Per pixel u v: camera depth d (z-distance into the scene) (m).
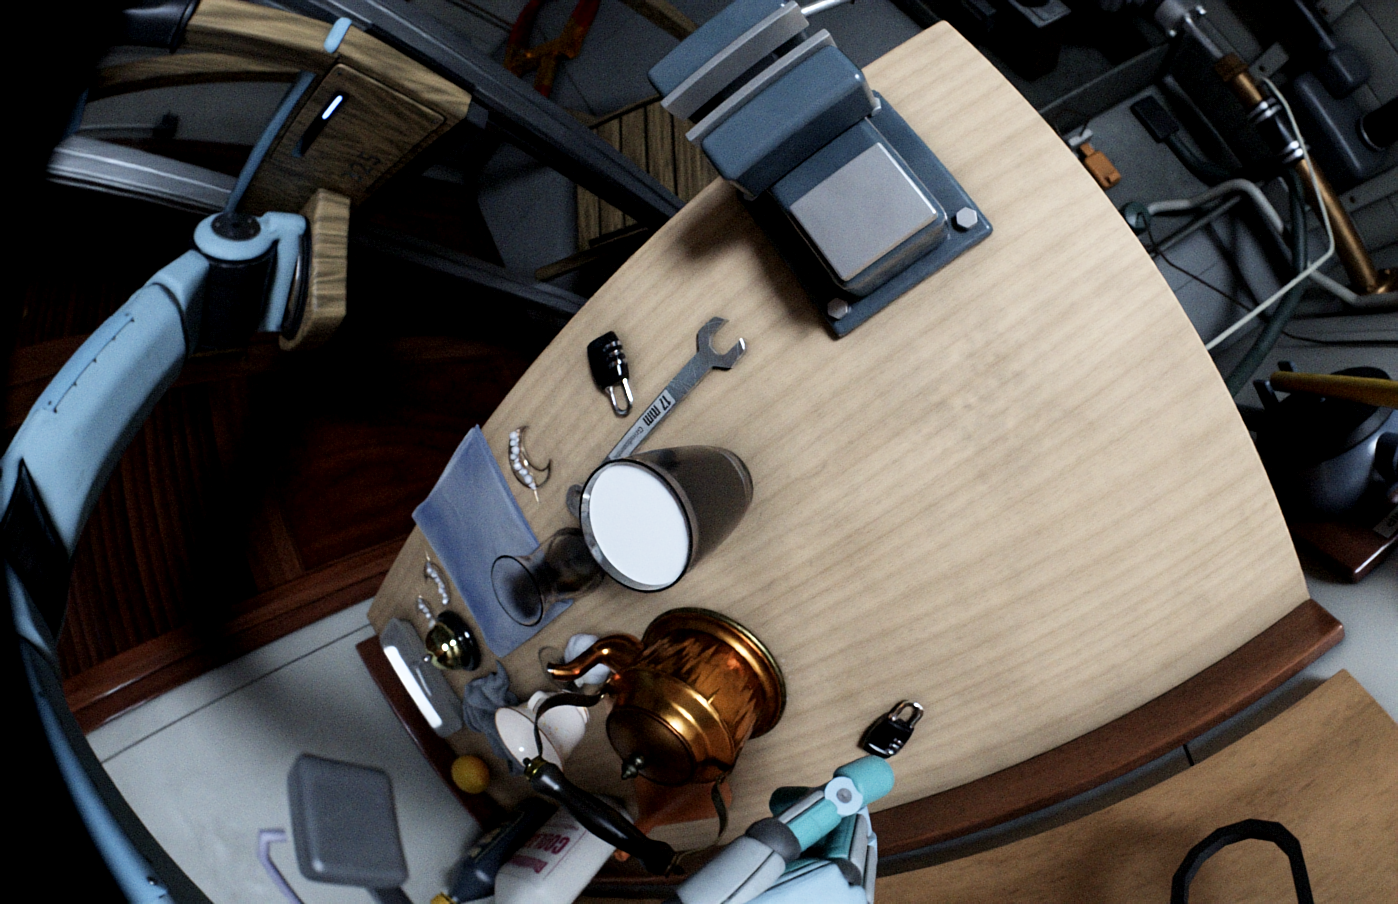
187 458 0.399
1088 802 0.296
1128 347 0.299
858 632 0.374
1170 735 0.285
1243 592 0.303
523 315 1.473
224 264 0.213
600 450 0.400
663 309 0.366
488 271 0.784
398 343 1.020
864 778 0.186
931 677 0.368
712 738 0.319
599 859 0.413
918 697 0.373
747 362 0.358
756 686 0.378
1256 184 0.741
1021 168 0.294
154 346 0.129
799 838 0.157
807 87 0.220
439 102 0.290
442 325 1.193
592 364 0.373
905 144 0.296
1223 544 0.303
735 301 0.352
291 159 0.244
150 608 0.232
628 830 0.239
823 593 0.375
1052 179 0.291
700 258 0.353
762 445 0.366
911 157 0.297
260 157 0.211
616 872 0.481
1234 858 0.167
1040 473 0.326
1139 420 0.305
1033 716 0.355
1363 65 0.457
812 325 0.343
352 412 0.830
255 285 0.267
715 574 0.394
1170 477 0.306
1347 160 0.595
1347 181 0.633
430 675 0.514
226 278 0.222
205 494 0.423
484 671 0.507
